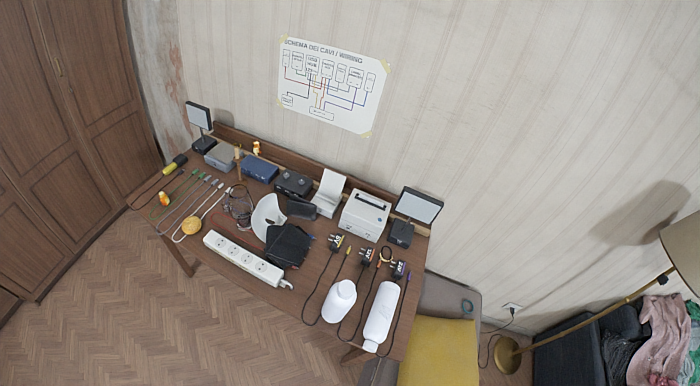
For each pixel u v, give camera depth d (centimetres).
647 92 36.0
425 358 79.3
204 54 98.4
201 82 110.1
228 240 75.9
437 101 74.2
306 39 78.3
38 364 59.6
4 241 58.9
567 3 38.5
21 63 50.9
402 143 89.2
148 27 99.8
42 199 82.1
